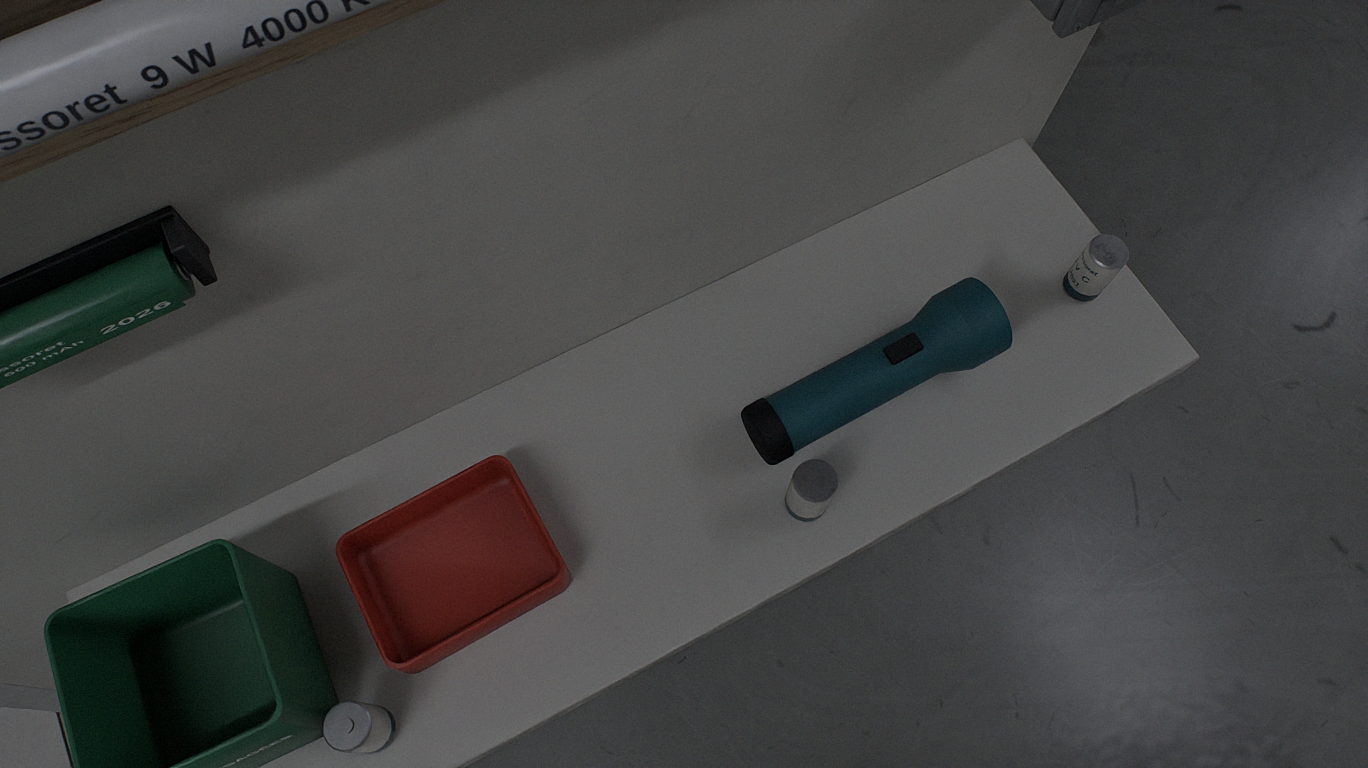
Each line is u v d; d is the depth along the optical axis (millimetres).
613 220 500
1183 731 1376
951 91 561
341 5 239
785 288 623
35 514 464
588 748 1371
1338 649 1419
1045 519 1501
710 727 1382
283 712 439
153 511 520
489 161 408
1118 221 1714
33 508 458
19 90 217
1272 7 1914
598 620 541
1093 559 1475
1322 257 1685
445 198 415
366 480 573
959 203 648
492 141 398
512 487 568
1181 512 1504
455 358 543
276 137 337
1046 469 1533
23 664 604
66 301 327
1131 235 1702
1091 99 1820
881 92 522
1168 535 1489
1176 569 1469
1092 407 590
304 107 332
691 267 593
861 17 451
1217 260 1682
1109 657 1418
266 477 552
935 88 548
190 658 529
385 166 378
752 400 593
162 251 335
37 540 485
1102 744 1370
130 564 553
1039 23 542
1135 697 1395
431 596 543
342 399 519
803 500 522
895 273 627
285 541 559
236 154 334
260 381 464
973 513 1505
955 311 557
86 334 332
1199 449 1545
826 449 580
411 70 342
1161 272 1673
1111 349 606
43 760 1362
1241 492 1516
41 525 475
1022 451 579
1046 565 1472
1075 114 1806
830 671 1412
